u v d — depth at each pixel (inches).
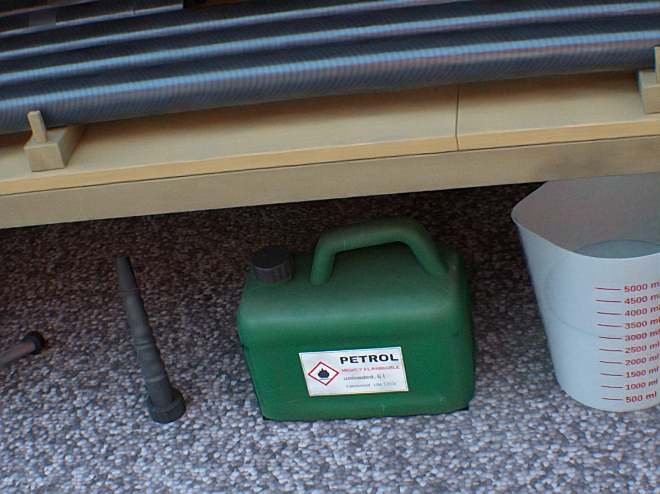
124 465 55.02
